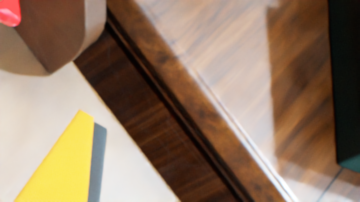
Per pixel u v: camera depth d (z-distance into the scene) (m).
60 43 0.560
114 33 0.617
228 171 0.621
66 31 0.552
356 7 0.654
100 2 0.547
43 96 0.572
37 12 0.556
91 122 0.109
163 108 0.629
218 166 0.623
